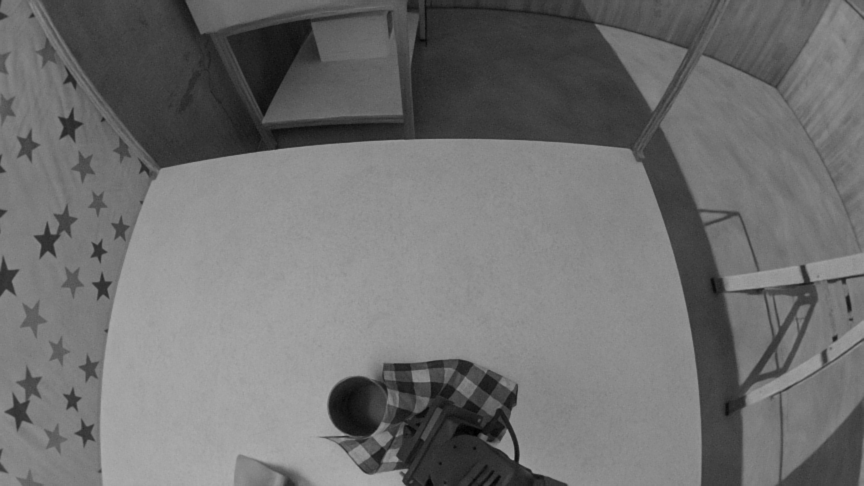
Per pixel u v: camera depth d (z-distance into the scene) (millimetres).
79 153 401
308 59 1719
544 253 573
